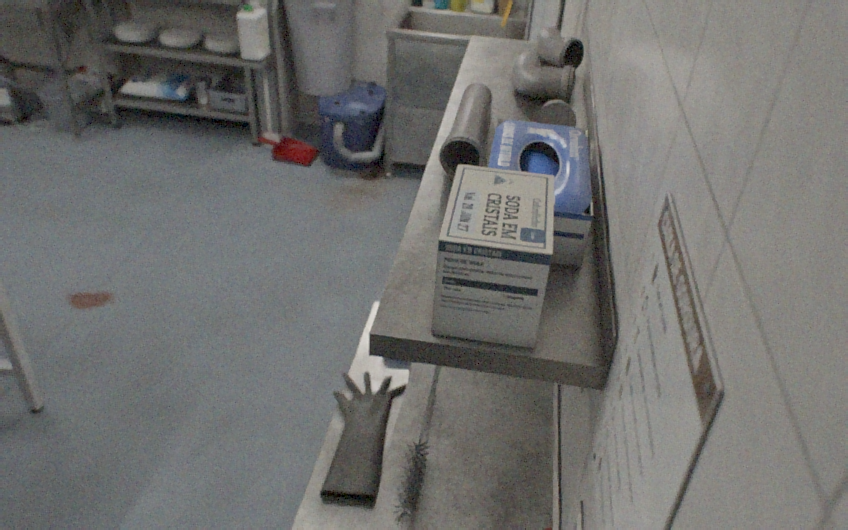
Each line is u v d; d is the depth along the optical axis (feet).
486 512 3.101
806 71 1.020
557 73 3.958
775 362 0.991
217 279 11.377
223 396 9.328
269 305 10.914
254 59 13.506
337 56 14.170
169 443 8.660
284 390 9.472
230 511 7.939
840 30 0.928
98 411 9.009
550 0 8.076
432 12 14.066
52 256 11.619
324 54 14.040
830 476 0.801
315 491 4.776
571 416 3.018
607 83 3.346
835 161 0.891
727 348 1.194
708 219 1.403
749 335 1.103
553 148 3.296
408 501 3.009
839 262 0.845
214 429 8.872
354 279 11.593
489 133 3.671
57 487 8.070
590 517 2.270
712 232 1.365
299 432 8.901
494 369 2.329
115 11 15.610
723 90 1.425
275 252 12.092
